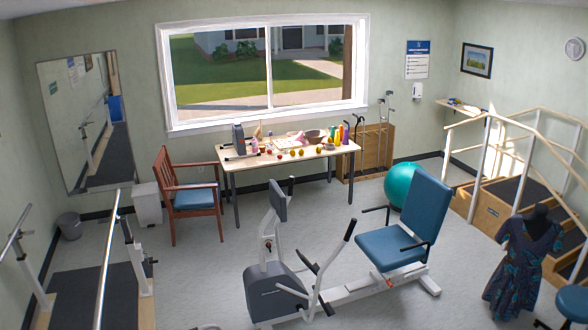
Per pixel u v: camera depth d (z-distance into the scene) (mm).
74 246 3432
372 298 2835
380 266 2511
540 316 2438
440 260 3228
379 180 4803
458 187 4230
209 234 3722
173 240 3482
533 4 3399
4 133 2612
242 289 2967
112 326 2450
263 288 2351
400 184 3852
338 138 3959
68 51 3204
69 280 2911
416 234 2749
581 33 2930
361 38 4367
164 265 3234
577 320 1819
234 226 3864
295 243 3576
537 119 3571
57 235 3529
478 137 4648
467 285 2883
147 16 3379
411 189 2838
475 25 4311
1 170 2480
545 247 2201
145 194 3679
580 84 3066
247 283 2334
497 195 3416
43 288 2801
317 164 4762
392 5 4282
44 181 3433
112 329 2422
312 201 4339
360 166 4997
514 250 2323
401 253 2613
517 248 2295
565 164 2507
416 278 2946
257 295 2357
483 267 3079
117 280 2952
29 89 3173
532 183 3614
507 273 2400
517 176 3787
